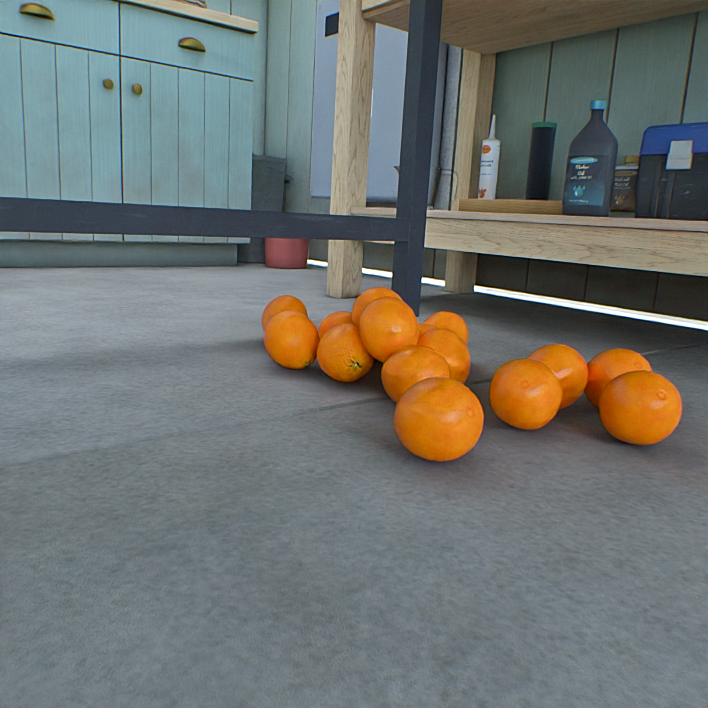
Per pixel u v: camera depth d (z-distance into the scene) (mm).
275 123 2997
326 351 841
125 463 558
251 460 581
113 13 2042
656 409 628
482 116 1931
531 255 1263
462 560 429
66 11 1959
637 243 1089
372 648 336
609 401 659
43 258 2133
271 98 3006
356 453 613
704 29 1485
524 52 1881
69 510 468
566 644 348
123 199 2178
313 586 390
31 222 862
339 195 1704
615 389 656
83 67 2020
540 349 774
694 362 1140
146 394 765
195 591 378
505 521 489
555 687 315
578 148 1273
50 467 541
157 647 328
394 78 2057
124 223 938
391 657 330
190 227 1001
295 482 539
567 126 1791
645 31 1594
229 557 417
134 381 818
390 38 2055
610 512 514
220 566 406
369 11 1612
